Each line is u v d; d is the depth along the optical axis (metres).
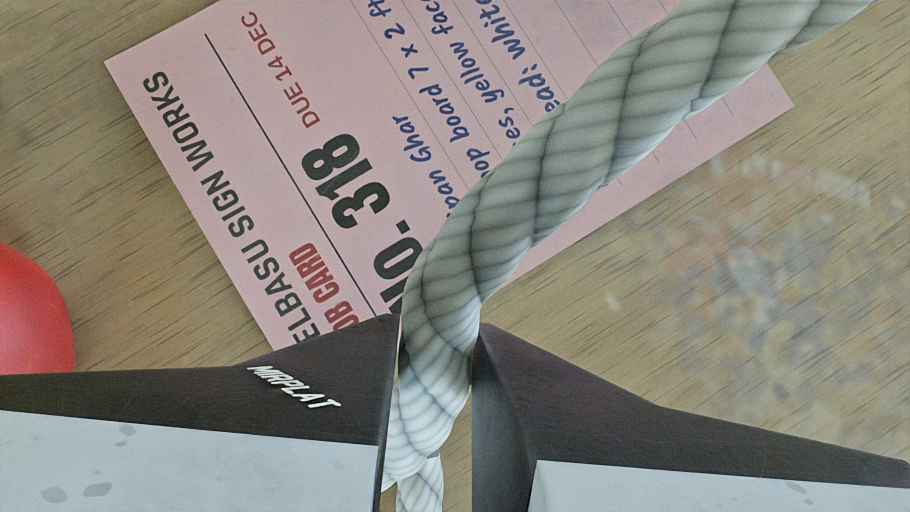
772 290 0.199
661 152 0.194
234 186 0.192
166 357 0.190
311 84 0.196
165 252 0.192
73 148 0.193
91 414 0.061
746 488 0.058
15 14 0.196
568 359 0.194
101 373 0.070
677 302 0.197
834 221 0.201
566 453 0.064
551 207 0.090
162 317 0.190
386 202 0.195
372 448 0.058
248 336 0.191
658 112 0.082
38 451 0.052
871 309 0.199
